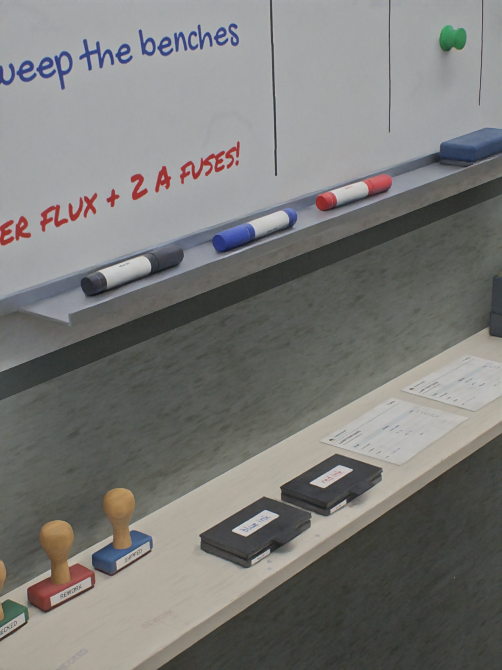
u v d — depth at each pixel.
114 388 1.152
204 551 1.153
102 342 1.128
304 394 1.392
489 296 1.683
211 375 1.258
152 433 1.206
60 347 1.089
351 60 1.309
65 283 1.054
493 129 1.513
